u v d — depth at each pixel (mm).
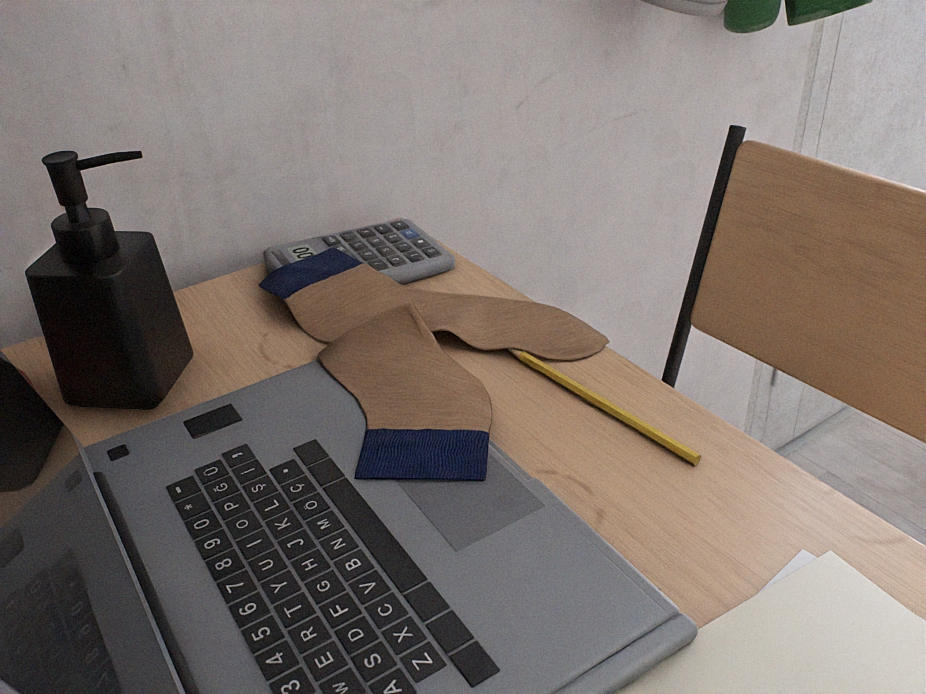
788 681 398
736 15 977
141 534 484
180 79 699
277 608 434
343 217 846
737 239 821
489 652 407
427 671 399
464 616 425
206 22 692
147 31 669
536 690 389
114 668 312
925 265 692
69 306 554
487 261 984
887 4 1231
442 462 517
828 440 1659
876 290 726
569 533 468
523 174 957
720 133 1122
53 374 646
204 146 735
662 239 1150
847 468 1592
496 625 420
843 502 494
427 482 507
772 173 782
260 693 396
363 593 439
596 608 425
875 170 1413
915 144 1450
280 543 471
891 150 1414
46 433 463
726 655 411
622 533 482
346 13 756
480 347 639
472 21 833
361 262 723
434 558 458
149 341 579
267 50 730
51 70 643
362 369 604
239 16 704
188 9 680
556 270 1057
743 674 403
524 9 862
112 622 348
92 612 330
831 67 1197
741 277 825
